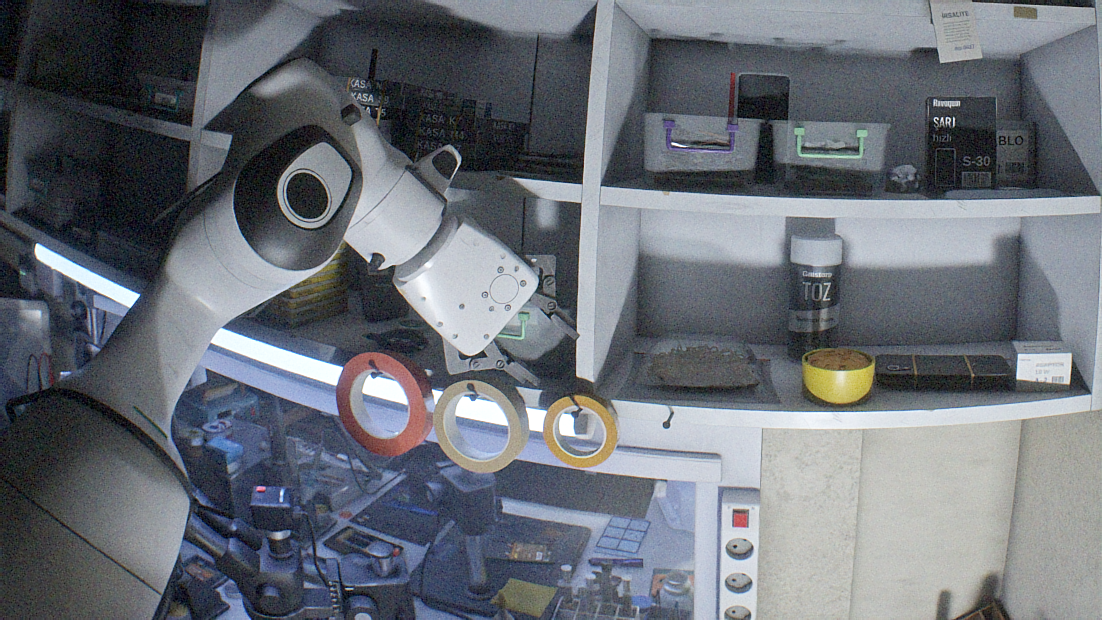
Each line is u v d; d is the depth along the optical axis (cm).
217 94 64.2
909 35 78.2
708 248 82.7
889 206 62.5
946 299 81.9
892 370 64.5
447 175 50.4
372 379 57.3
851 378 59.2
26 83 61.4
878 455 76.9
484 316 48.2
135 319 25.9
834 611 69.3
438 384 56.0
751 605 66.2
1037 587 61.2
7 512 8.3
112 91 81.9
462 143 63.3
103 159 78.3
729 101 80.0
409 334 64.7
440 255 45.3
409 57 87.2
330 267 66.4
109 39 81.5
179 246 31.6
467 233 48.4
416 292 44.8
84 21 75.3
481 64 87.4
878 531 73.9
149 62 84.5
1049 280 73.1
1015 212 62.6
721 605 66.0
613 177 67.7
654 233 82.9
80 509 11.3
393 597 52.1
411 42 87.7
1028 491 71.2
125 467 14.8
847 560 71.6
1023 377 61.2
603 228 63.2
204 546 39.4
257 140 34.6
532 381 50.8
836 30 76.7
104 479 13.4
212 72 63.3
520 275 51.0
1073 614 51.2
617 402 56.8
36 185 58.0
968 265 83.1
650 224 83.2
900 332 80.7
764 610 69.2
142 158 80.4
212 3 64.5
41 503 9.9
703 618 68.4
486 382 54.0
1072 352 64.1
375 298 68.9
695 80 88.0
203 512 44.0
